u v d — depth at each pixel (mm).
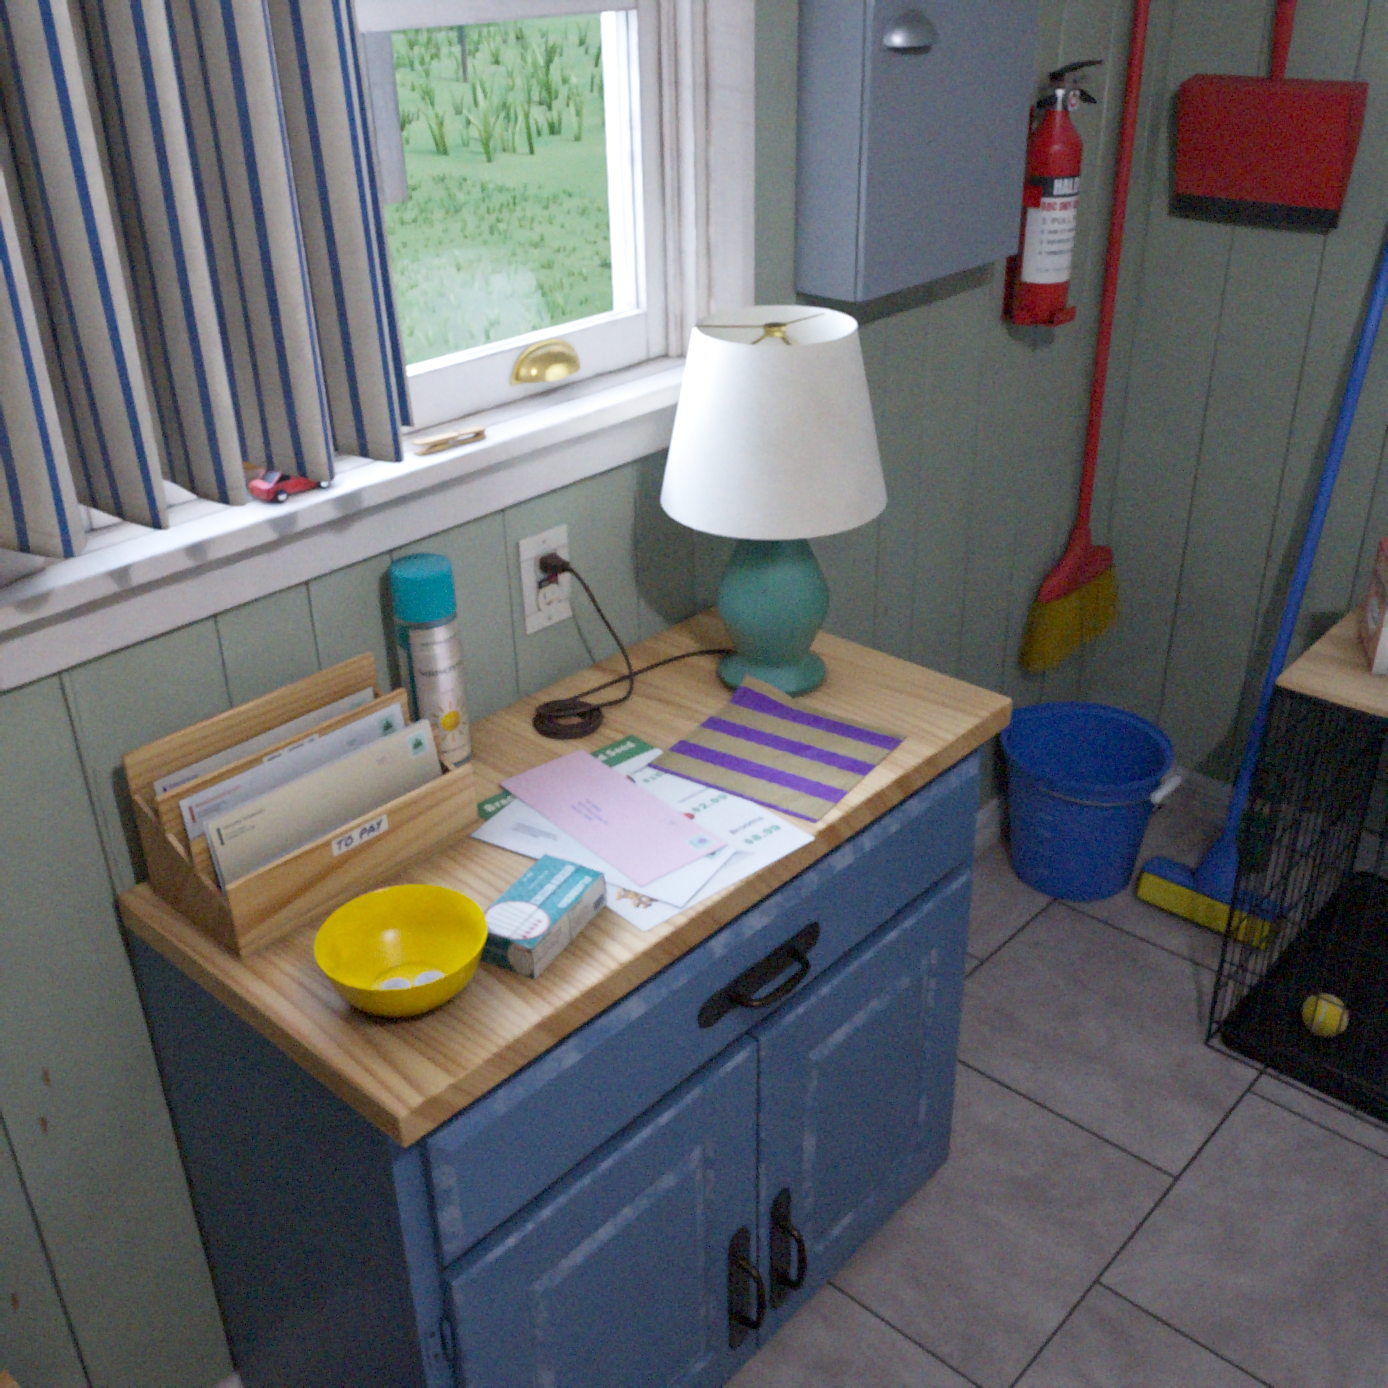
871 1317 1843
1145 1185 2025
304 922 1302
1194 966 2440
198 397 1109
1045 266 2134
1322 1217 1970
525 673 1690
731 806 1461
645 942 1273
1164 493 2650
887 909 1605
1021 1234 1954
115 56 1008
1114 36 2222
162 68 992
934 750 1555
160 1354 1594
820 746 1564
